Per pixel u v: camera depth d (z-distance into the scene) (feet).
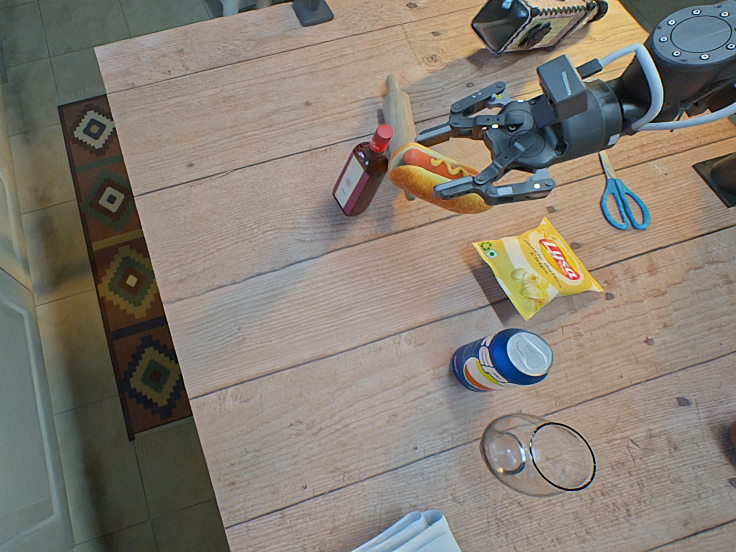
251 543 1.738
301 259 2.175
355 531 1.749
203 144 2.429
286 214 2.266
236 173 2.358
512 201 1.550
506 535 1.738
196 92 2.562
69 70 5.731
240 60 2.647
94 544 3.789
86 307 4.565
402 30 2.723
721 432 1.868
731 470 1.816
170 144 2.431
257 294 2.113
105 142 5.291
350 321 2.060
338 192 2.205
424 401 1.925
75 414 4.182
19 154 5.264
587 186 2.305
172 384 4.258
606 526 1.747
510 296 1.973
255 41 2.702
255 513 1.777
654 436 1.864
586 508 1.769
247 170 2.364
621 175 2.327
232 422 1.905
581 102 1.296
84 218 4.932
